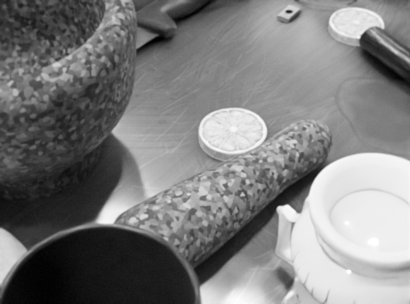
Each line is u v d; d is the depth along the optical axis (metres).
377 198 0.324
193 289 0.271
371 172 0.323
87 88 0.367
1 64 0.479
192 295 0.274
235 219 0.395
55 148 0.383
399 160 0.321
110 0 0.406
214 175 0.401
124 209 0.439
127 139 0.488
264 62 0.553
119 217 0.377
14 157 0.375
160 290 0.312
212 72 0.544
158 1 0.592
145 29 0.577
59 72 0.354
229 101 0.517
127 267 0.311
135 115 0.507
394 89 0.524
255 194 0.405
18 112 0.350
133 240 0.297
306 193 0.447
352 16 0.588
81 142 0.393
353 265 0.296
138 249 0.300
